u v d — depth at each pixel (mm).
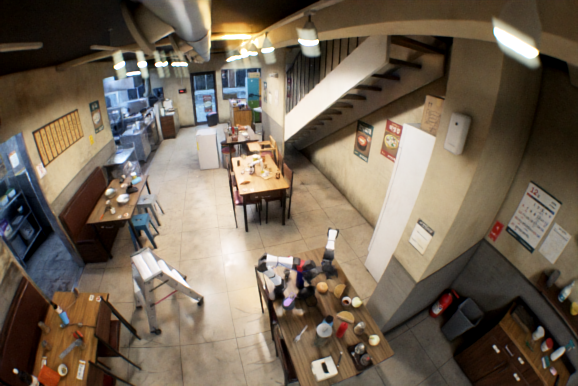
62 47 1163
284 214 3353
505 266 1258
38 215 2525
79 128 2645
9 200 1871
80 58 1976
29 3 301
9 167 2086
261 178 3293
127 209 2515
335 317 1447
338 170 4268
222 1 1133
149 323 1709
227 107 8398
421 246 1221
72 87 2366
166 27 609
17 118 1252
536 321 763
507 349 789
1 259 864
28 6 314
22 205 2309
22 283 1038
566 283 583
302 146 5795
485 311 1388
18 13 302
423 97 2102
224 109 8400
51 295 1760
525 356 602
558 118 715
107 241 2680
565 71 534
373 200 3311
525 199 1099
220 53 7310
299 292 1543
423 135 1586
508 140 863
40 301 1191
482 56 652
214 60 7374
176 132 7138
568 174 682
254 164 3380
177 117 7539
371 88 2647
